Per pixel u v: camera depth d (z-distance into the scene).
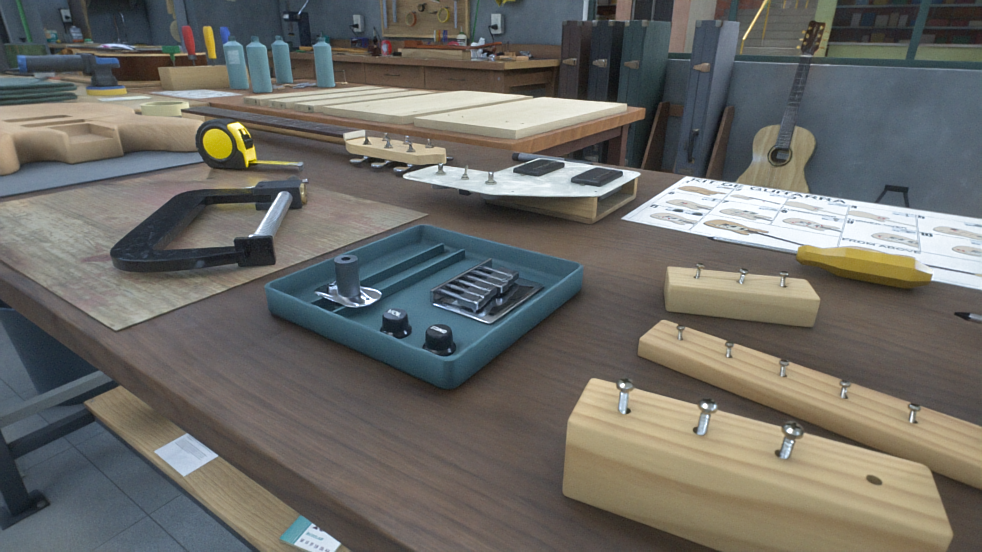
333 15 4.387
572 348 0.351
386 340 0.319
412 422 0.282
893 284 0.440
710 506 0.208
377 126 1.191
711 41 2.535
